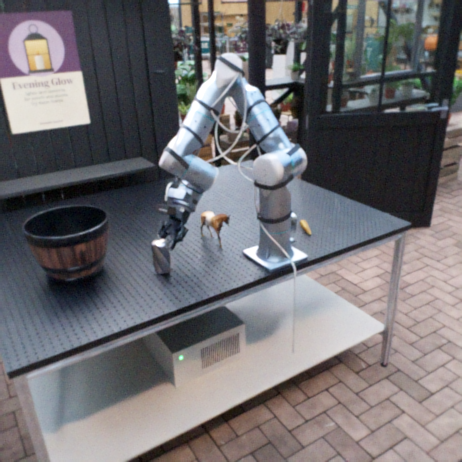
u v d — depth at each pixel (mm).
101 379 2176
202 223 2064
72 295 1705
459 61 12819
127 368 2235
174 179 2849
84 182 2644
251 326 2489
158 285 1744
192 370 2122
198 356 2112
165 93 2950
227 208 2403
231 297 1743
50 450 1831
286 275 1850
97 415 1983
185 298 1658
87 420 1961
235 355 2241
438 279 3286
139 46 2770
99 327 1526
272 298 2721
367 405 2277
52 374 2219
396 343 2683
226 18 18113
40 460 1533
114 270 1859
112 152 2906
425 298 3079
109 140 2870
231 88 1791
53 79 2586
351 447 2065
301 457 2029
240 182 2761
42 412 2009
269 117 1762
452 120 7591
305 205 2402
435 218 4205
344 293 3160
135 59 2784
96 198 2593
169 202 2506
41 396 2093
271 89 5361
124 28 2692
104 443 1853
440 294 3115
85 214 1916
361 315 2549
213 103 1719
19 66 2478
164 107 2978
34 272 1868
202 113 1712
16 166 2736
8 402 2378
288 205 1774
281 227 1794
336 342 2352
